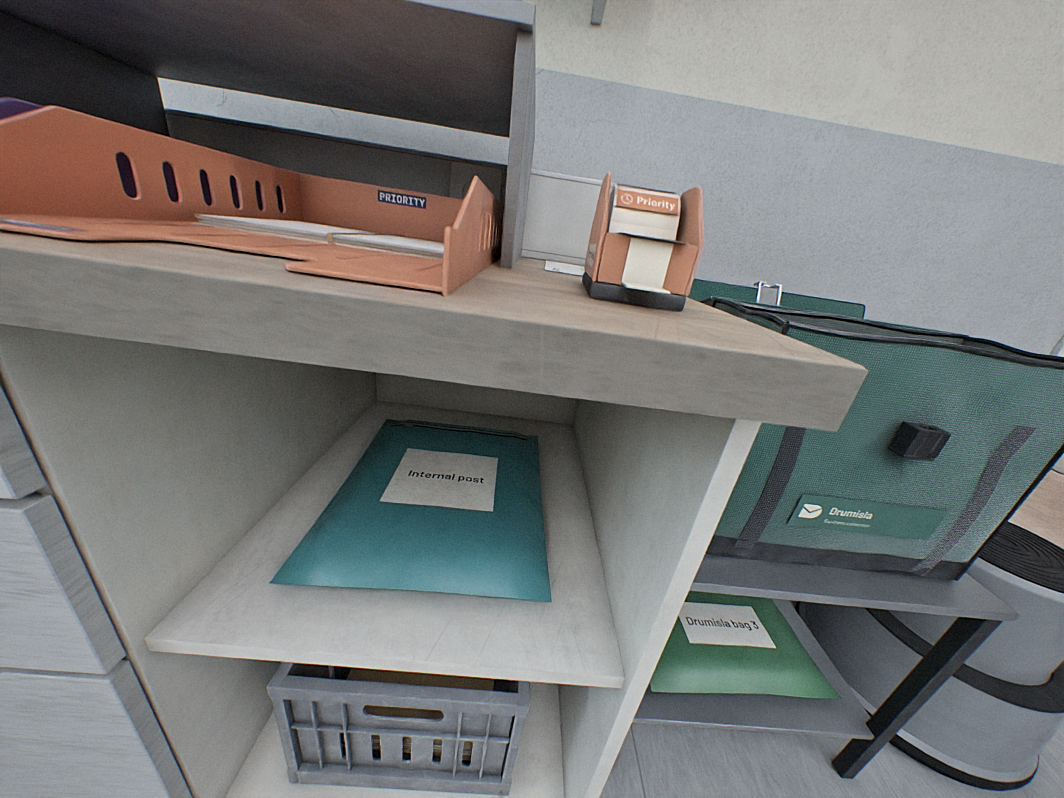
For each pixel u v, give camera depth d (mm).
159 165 291
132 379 303
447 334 170
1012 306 811
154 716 370
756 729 635
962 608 505
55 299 162
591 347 172
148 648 349
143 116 539
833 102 664
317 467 602
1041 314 818
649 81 650
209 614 371
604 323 185
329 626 377
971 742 694
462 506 502
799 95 659
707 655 692
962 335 571
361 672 608
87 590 293
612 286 261
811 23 620
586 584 468
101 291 161
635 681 358
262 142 589
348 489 510
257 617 375
